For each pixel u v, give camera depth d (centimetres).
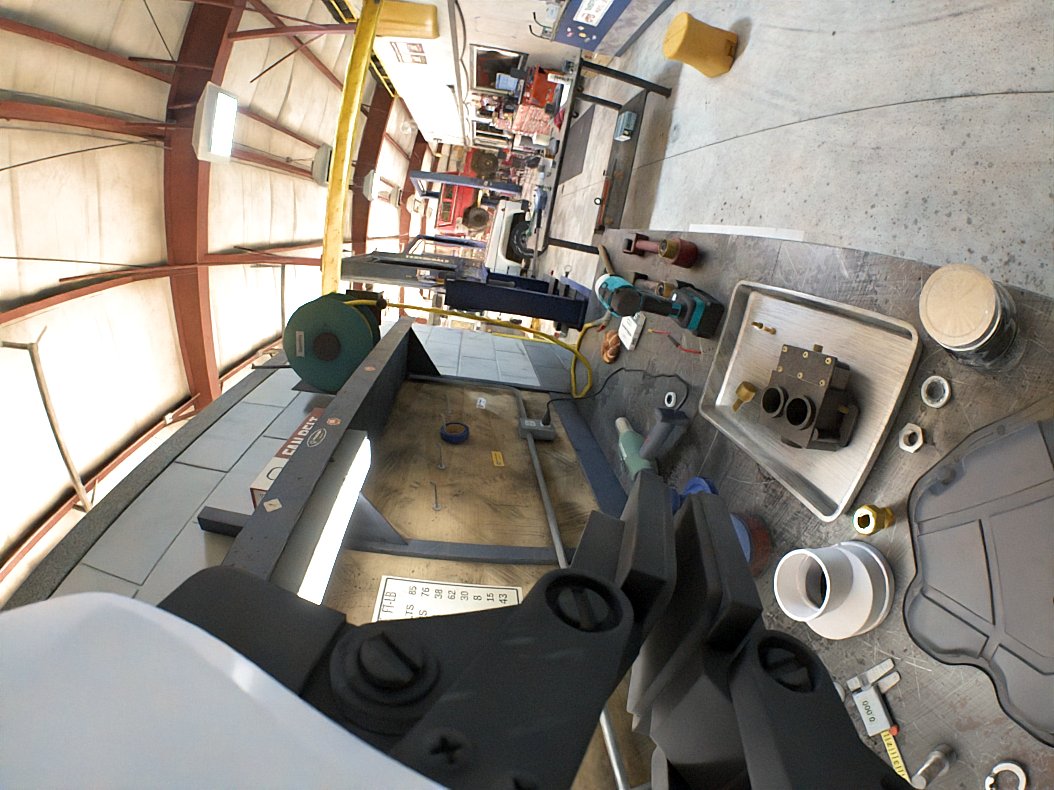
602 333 136.8
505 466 107.8
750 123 162.2
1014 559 14.5
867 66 82.6
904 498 30.7
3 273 115.0
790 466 49.6
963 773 11.9
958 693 17.0
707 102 200.9
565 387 185.5
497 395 153.2
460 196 1317.7
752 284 56.7
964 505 20.5
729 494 63.0
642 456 86.9
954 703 16.9
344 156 298.2
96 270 211.2
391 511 81.9
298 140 558.9
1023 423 17.6
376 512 67.6
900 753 19.7
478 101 757.6
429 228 2228.9
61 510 173.0
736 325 63.7
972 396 23.5
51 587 35.8
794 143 133.0
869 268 37.1
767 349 57.0
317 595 42.7
